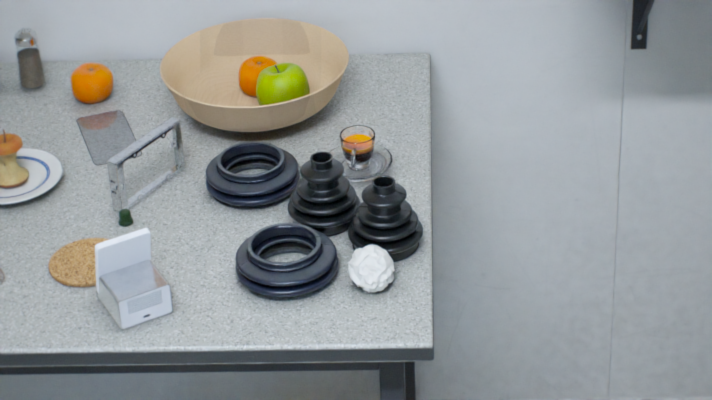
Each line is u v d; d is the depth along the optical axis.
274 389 2.797
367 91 2.353
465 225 2.620
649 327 2.706
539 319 2.706
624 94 2.493
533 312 2.699
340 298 1.918
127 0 2.444
